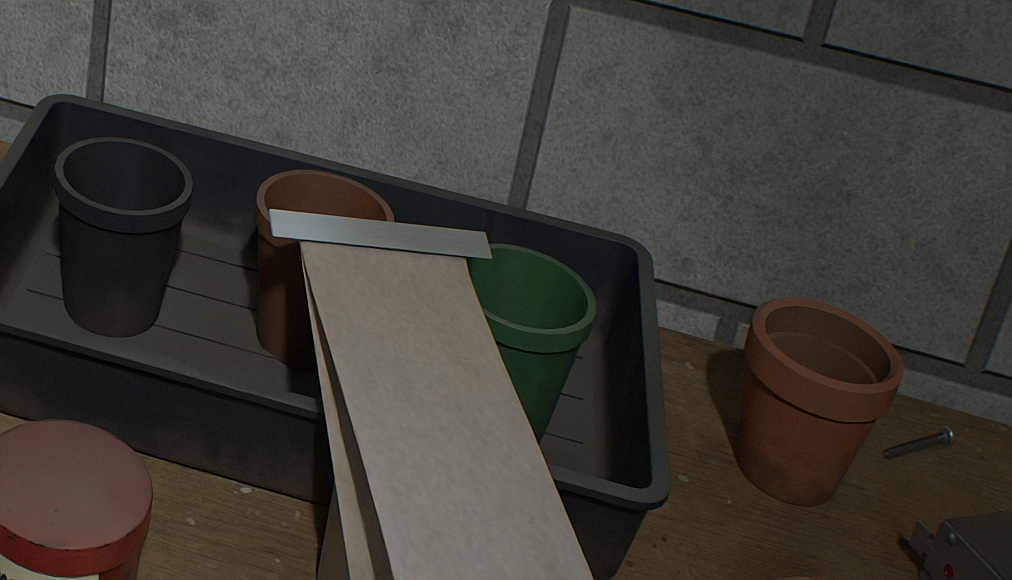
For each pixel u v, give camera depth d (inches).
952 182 30.99
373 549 23.53
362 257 27.32
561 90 32.55
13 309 31.06
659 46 31.60
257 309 31.04
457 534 22.50
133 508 24.22
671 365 32.66
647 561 27.62
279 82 34.32
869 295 32.39
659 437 26.84
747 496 29.45
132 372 27.19
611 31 31.76
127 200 31.65
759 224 32.46
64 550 23.45
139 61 35.10
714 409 31.58
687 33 31.34
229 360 30.58
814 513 29.29
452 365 25.54
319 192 31.29
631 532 26.12
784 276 32.75
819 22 30.52
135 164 31.39
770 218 32.35
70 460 24.93
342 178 31.16
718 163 32.20
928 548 27.84
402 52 33.23
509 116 33.10
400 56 33.27
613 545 26.24
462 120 33.44
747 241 32.68
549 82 32.56
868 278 32.25
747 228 32.57
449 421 24.40
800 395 28.12
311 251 27.16
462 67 32.97
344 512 24.15
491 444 24.19
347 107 34.09
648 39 31.61
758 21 30.84
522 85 32.75
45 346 27.43
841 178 31.60
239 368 30.41
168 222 29.50
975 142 30.56
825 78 30.91
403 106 33.70
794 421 28.50
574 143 32.92
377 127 34.07
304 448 26.99
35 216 33.36
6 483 24.30
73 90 35.88
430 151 33.93
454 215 32.73
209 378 26.60
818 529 28.92
